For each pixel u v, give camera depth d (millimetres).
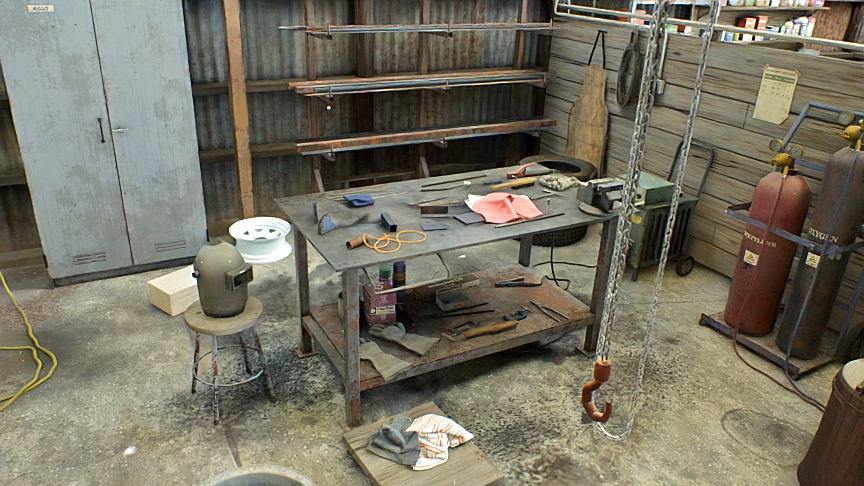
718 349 3443
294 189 4860
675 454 2694
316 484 2471
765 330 3466
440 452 2438
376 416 2847
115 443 2628
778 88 3632
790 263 3325
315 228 2689
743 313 3459
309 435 2719
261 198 4752
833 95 3376
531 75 4956
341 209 2896
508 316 3217
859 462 2307
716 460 2669
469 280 3458
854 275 3438
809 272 3142
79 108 3456
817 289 3138
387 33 4732
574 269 4268
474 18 5034
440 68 5052
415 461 2390
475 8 5004
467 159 5500
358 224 2745
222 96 4352
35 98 3341
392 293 3048
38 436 2645
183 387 2979
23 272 3937
